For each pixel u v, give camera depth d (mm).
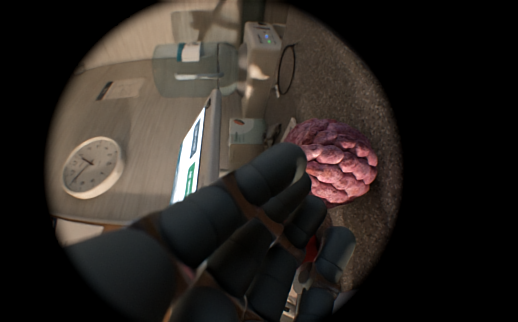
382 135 119
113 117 801
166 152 683
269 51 461
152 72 1019
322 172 104
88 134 744
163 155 675
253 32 523
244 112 689
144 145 703
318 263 64
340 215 176
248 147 514
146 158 668
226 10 858
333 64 180
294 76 302
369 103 131
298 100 290
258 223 58
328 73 193
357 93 146
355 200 153
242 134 517
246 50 555
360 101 143
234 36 1004
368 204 135
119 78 1001
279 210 61
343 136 104
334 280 58
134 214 549
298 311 53
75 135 744
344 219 169
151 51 1080
